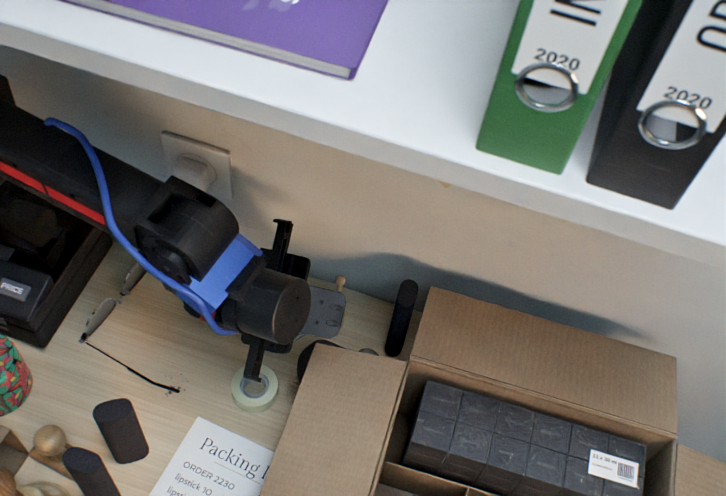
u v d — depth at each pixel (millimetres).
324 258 1007
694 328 887
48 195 690
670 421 819
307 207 931
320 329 756
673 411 828
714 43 366
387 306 1030
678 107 401
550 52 398
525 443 805
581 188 462
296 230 976
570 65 401
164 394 928
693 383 975
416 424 804
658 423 815
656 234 460
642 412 821
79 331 962
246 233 1017
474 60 515
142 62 481
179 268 657
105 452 882
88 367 937
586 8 372
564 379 835
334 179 874
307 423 792
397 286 1006
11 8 495
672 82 390
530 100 426
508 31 535
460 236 885
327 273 1033
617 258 833
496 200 819
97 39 488
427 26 529
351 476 756
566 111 425
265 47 488
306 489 751
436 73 504
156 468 878
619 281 862
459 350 841
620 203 458
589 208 460
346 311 1019
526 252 872
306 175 883
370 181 857
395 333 940
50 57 502
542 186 460
